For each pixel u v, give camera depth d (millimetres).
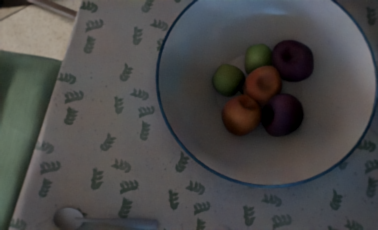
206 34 638
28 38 1465
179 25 606
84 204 623
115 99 651
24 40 1464
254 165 603
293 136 627
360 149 640
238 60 655
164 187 628
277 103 593
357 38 605
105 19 674
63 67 660
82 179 630
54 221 613
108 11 677
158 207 623
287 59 611
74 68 660
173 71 612
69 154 636
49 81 960
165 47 597
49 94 954
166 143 640
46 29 1471
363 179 633
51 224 618
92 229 617
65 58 663
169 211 622
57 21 1477
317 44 640
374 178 633
